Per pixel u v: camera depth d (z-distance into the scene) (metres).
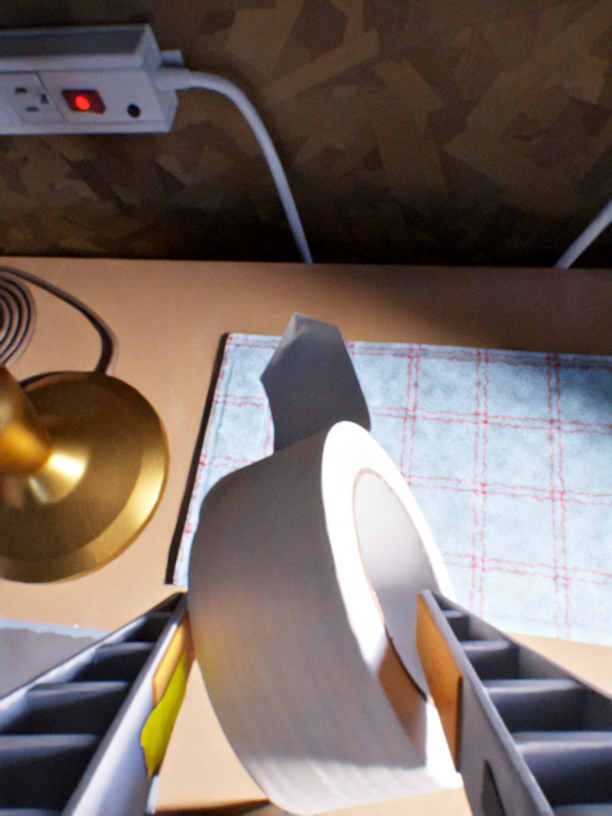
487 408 0.347
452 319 0.381
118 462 0.344
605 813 0.065
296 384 0.196
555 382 0.349
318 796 0.114
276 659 0.107
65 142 0.413
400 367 0.365
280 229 0.474
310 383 0.193
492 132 0.363
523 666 0.103
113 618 0.327
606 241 0.443
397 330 0.382
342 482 0.127
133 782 0.086
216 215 0.467
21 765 0.077
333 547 0.107
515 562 0.309
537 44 0.309
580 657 0.292
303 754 0.108
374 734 0.103
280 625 0.108
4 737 0.078
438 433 0.344
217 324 0.401
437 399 0.353
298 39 0.321
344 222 0.457
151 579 0.334
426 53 0.320
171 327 0.405
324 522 0.111
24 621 0.332
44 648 0.324
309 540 0.110
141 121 0.352
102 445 0.346
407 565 0.171
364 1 0.299
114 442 0.349
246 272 0.417
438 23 0.305
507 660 0.104
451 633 0.109
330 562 0.106
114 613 0.329
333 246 0.486
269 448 0.354
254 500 0.125
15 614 0.335
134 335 0.406
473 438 0.341
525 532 0.315
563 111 0.344
